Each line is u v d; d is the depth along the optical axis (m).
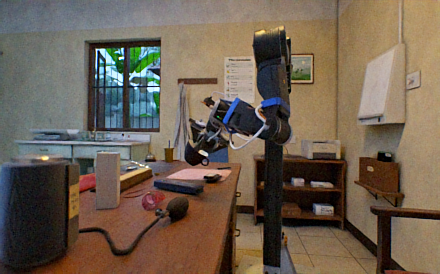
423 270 1.505
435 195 1.418
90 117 3.554
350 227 2.589
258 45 0.642
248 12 3.166
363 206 2.305
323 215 2.739
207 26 3.233
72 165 0.409
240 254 2.086
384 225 0.962
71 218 0.407
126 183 0.862
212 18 3.225
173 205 0.568
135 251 0.419
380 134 2.022
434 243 1.420
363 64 2.336
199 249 0.431
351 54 2.613
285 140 0.616
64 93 3.493
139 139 3.306
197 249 0.431
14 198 0.348
